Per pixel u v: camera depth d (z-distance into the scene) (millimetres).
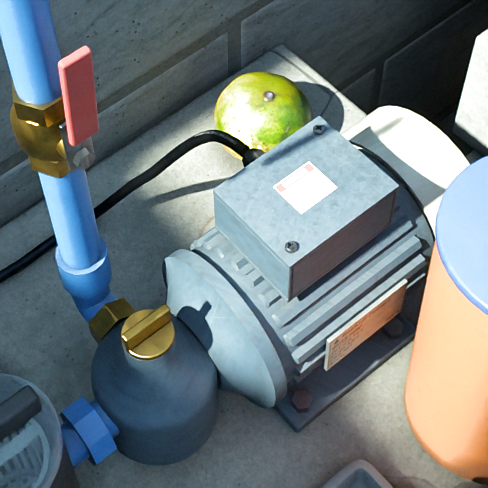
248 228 659
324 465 758
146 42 870
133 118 928
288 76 966
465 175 616
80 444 677
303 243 647
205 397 682
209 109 949
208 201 892
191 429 691
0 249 876
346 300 701
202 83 963
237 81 891
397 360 800
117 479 760
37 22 504
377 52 1145
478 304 572
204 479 757
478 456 710
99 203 897
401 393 786
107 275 700
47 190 615
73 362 814
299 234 651
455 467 739
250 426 777
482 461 713
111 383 679
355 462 738
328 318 696
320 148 688
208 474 759
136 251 867
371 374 795
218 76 973
